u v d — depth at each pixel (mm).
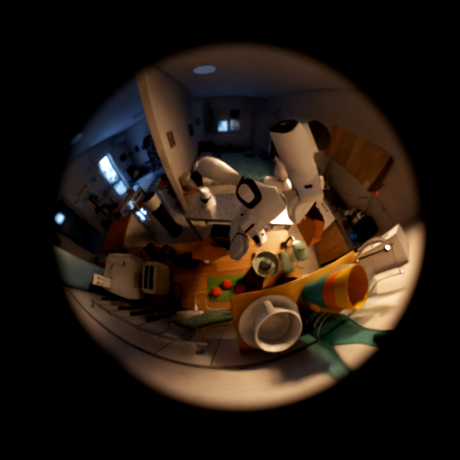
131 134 2018
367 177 550
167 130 893
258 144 3534
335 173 1262
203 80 703
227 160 2493
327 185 1397
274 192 295
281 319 161
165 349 100
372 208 679
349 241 845
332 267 235
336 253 1082
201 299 627
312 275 231
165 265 696
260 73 522
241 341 146
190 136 1901
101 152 1094
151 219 2096
